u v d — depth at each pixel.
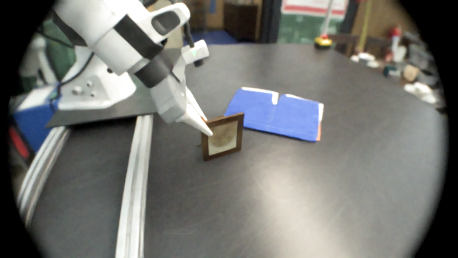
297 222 0.305
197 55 0.256
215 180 0.367
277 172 0.386
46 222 0.281
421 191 0.345
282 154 0.426
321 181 0.370
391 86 0.758
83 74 0.454
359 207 0.325
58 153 0.402
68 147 0.424
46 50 1.828
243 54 0.979
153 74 0.252
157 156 0.412
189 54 0.254
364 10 2.071
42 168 0.340
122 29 0.197
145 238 0.279
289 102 0.588
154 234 0.285
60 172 0.366
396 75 1.016
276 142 0.456
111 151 0.419
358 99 0.643
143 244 0.268
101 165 0.387
